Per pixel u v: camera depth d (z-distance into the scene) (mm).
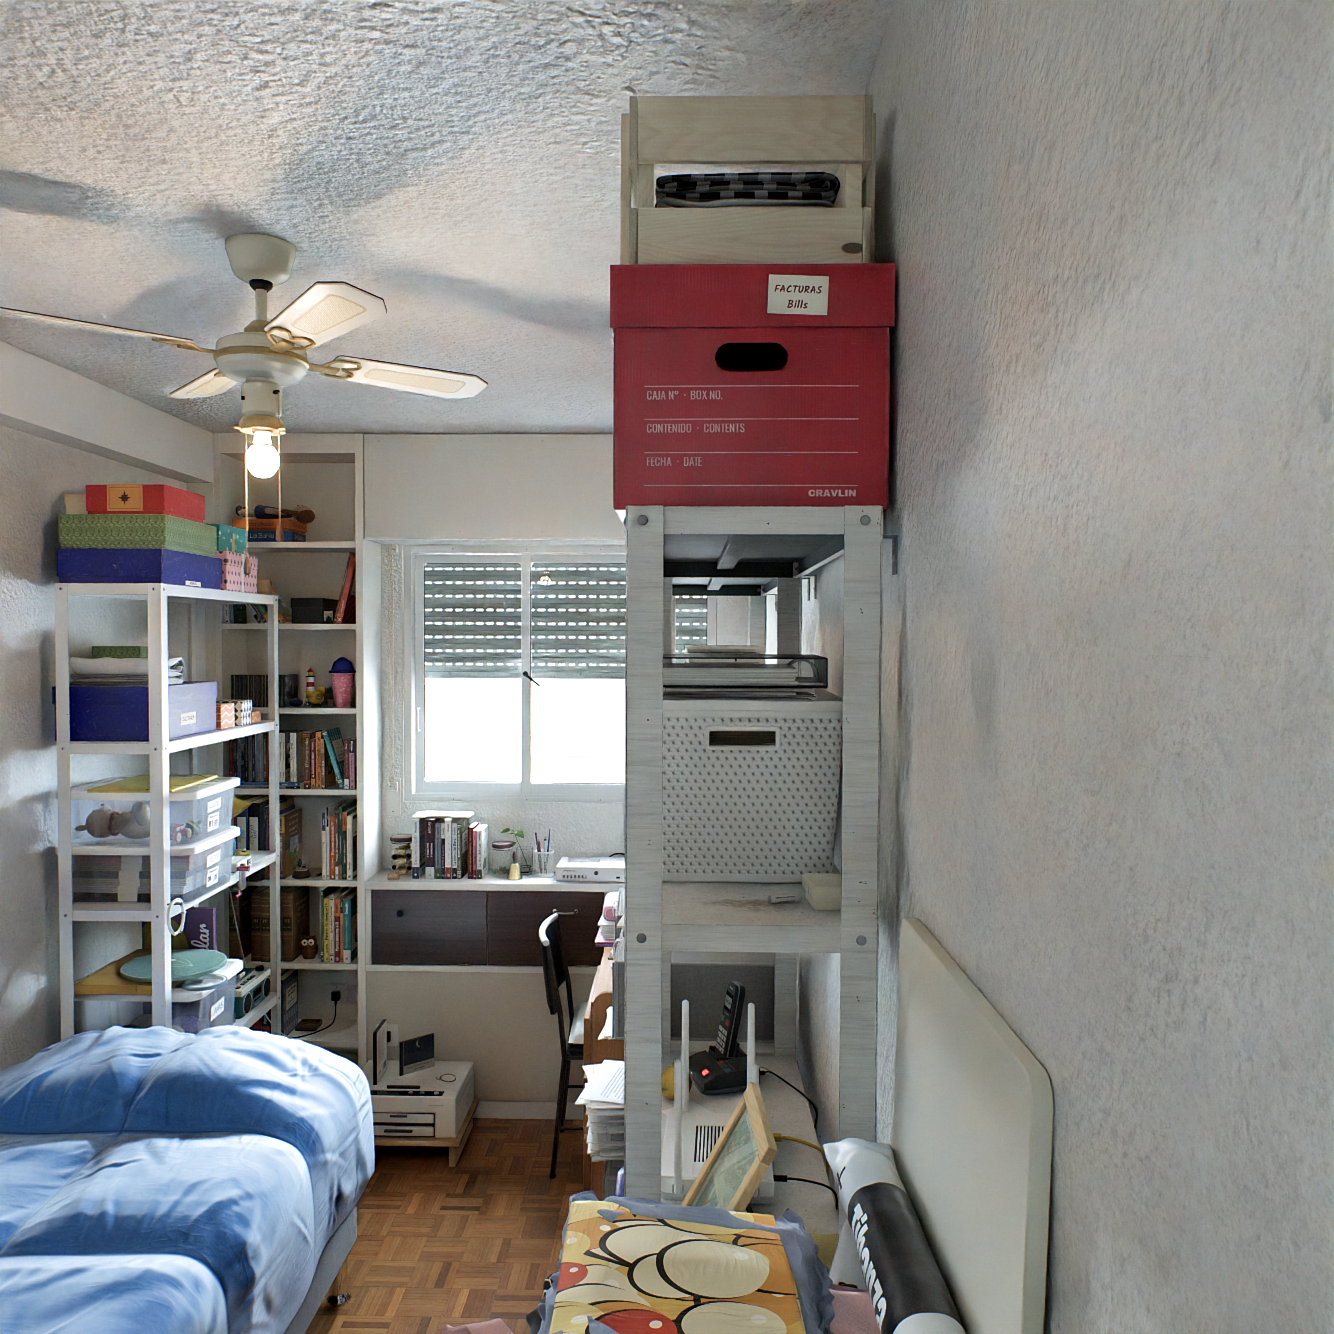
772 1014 2206
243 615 4196
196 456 3926
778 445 1269
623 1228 954
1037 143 771
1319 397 427
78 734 3116
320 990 4358
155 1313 1861
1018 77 816
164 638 3071
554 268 2247
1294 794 443
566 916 4087
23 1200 2205
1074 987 691
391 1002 4127
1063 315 716
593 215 1965
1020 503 807
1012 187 830
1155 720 574
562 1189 3609
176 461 3772
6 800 3000
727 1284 869
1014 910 817
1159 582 570
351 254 2169
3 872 2988
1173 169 556
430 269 2256
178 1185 2223
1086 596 673
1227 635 498
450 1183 3646
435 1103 3748
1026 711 790
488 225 2014
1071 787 698
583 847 4319
